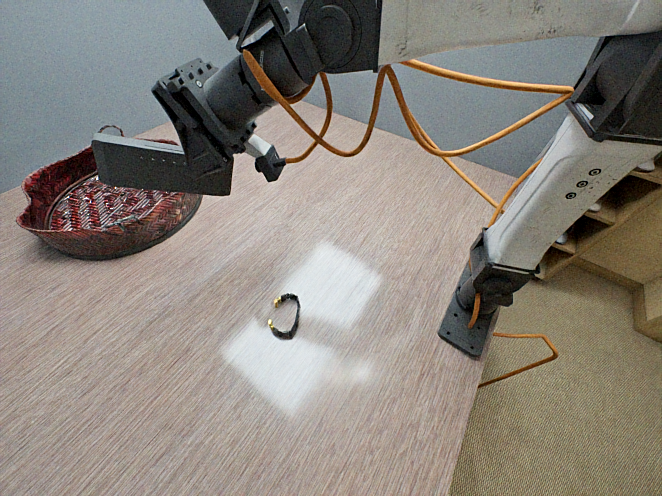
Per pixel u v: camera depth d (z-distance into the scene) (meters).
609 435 1.022
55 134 0.652
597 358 1.204
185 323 0.446
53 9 0.558
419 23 0.195
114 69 0.686
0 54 0.530
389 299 0.488
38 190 0.567
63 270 0.501
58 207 0.596
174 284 0.491
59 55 0.596
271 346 0.428
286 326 0.449
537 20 0.181
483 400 1.081
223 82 0.267
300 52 0.218
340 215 0.620
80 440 0.345
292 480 0.328
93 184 0.649
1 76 0.543
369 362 0.418
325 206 0.637
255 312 0.463
